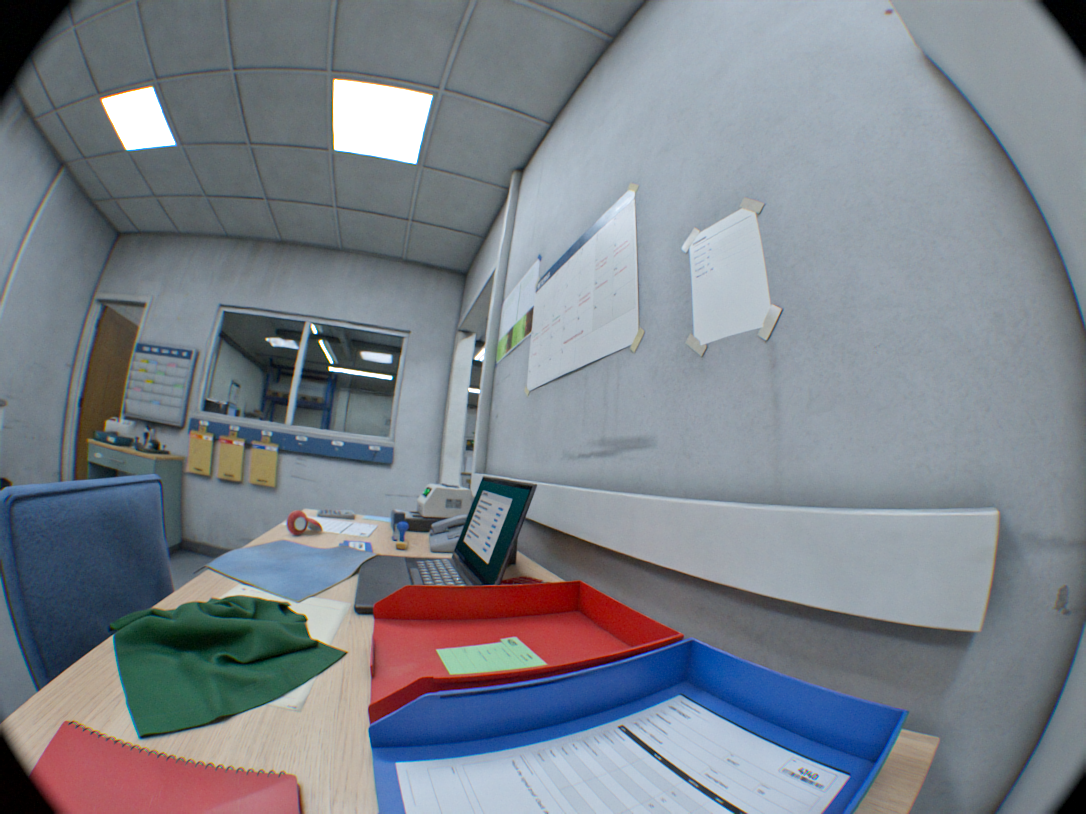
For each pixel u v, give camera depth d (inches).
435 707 8.49
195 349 76.34
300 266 94.91
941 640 6.23
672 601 19.84
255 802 3.06
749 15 14.41
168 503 61.92
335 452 95.39
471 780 6.80
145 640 6.11
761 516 13.75
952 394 7.88
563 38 38.00
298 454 91.13
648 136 27.75
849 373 12.25
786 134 14.41
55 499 4.37
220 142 44.85
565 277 40.93
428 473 108.94
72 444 46.86
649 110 27.75
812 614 11.84
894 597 7.66
